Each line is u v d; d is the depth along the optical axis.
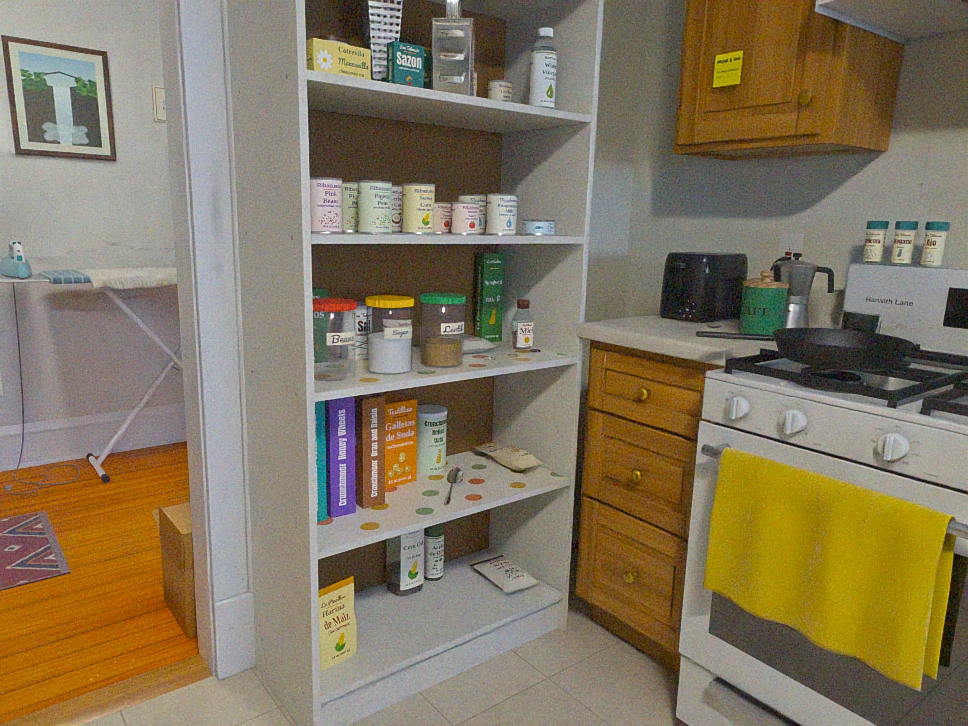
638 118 2.418
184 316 1.696
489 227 1.742
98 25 3.133
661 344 1.659
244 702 1.733
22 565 2.357
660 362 1.712
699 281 1.899
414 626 1.855
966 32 1.660
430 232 1.611
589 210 1.820
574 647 1.986
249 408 1.697
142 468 3.266
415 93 1.453
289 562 1.593
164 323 3.517
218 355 1.666
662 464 1.742
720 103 1.833
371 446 1.708
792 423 1.328
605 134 2.343
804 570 1.284
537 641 2.009
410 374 1.628
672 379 1.688
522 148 1.979
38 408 3.252
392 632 1.826
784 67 1.693
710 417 1.491
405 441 1.872
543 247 1.953
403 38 1.795
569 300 1.895
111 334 3.380
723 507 1.397
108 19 3.152
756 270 2.133
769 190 2.076
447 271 2.008
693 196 2.279
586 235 1.830
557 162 1.877
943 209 1.735
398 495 1.818
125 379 3.454
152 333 3.226
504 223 1.728
